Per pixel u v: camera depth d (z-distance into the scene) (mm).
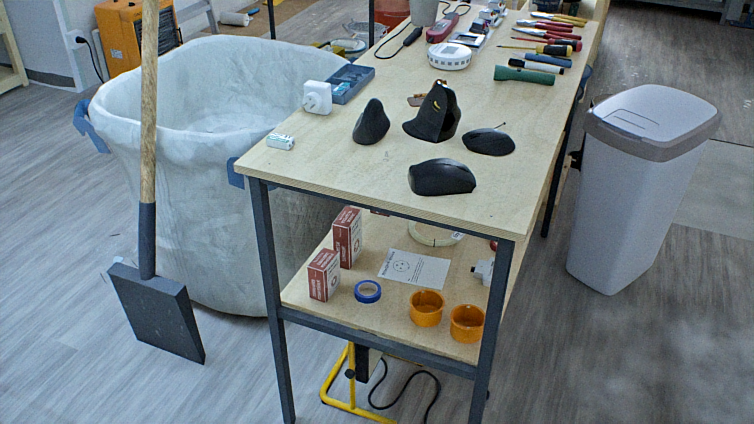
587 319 1834
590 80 3318
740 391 1610
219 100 2052
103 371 1656
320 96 1191
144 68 1358
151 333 1684
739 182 2485
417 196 983
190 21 3845
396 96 1292
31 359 1685
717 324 1816
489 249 1427
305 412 1558
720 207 2336
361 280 1336
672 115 1640
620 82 3303
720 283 1967
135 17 2924
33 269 2001
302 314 1267
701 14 4362
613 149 1649
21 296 1894
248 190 1521
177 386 1620
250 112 2068
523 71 1344
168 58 1837
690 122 1617
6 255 2059
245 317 1833
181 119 1979
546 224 2129
